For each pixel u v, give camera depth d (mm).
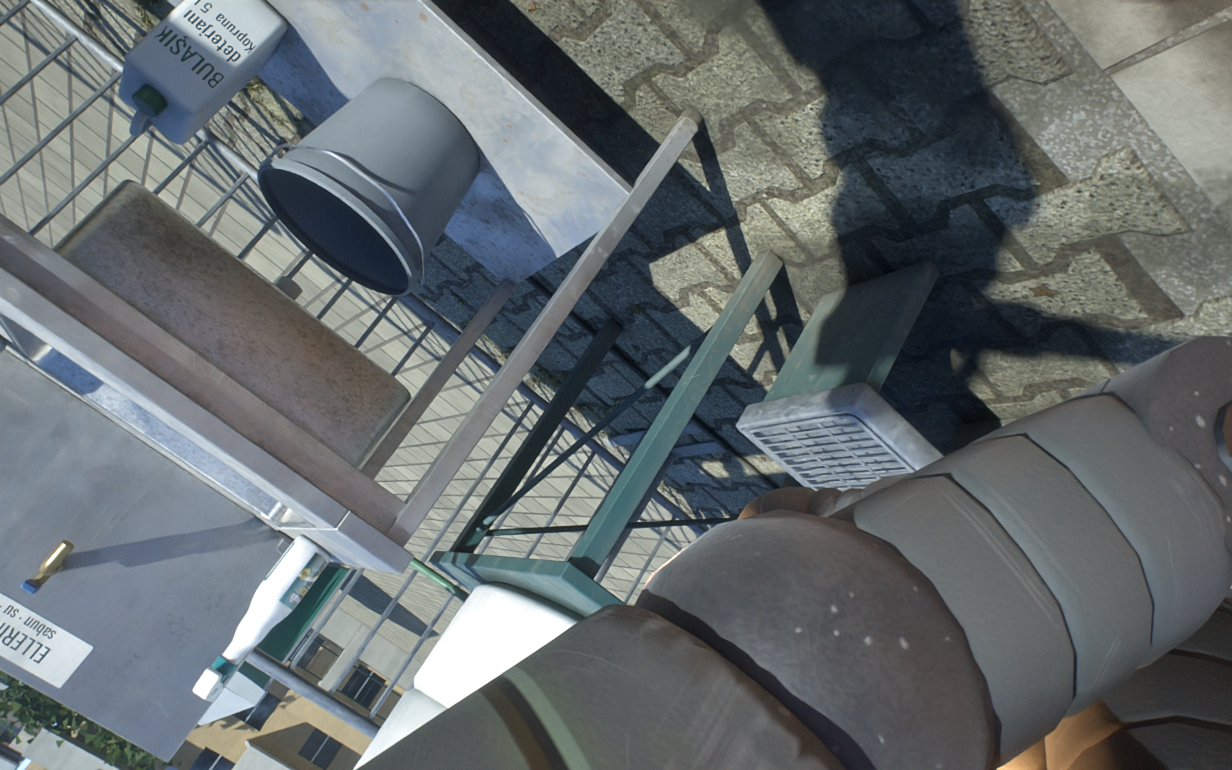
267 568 1623
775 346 1924
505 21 1537
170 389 1057
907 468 1374
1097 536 54
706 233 1726
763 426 1597
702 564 52
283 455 1121
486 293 2496
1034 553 53
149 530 1549
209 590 1577
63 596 1482
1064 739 66
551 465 1875
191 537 1575
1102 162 1154
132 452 1553
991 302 1465
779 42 1267
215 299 1196
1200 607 57
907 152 1307
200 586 1572
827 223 1520
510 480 2044
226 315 1199
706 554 53
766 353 1967
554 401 2127
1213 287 1224
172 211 1187
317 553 1398
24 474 1481
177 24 1412
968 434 1750
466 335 1816
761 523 54
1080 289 1342
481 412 1237
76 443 1519
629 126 1589
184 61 1413
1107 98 1085
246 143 2528
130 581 1526
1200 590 57
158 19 2206
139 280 1159
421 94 1451
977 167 1261
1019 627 51
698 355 1585
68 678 1471
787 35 1247
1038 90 1114
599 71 1514
